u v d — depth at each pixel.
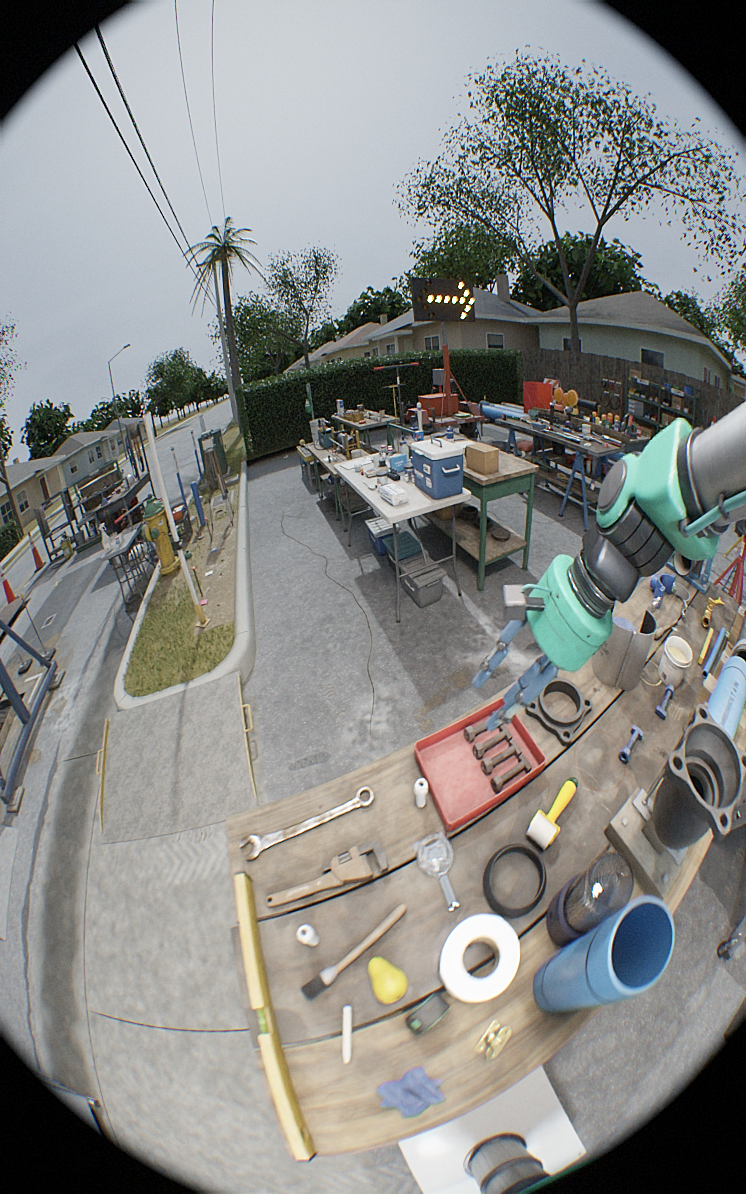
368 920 0.537
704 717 0.345
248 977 0.400
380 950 0.484
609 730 0.746
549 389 4.523
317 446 5.020
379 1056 0.303
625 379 6.035
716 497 0.127
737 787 0.220
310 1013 0.380
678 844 0.290
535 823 0.590
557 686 0.895
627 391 5.666
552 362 8.293
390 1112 0.196
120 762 1.646
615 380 6.035
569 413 3.589
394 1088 0.238
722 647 0.768
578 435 3.355
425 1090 0.226
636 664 0.776
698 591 1.043
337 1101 0.221
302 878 0.620
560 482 3.621
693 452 0.145
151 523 3.222
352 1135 0.151
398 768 0.824
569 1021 0.256
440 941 0.480
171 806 1.509
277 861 0.653
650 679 0.818
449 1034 0.321
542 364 8.710
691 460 0.146
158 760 1.692
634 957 0.206
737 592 1.564
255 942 0.475
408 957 0.465
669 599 1.065
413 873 0.607
